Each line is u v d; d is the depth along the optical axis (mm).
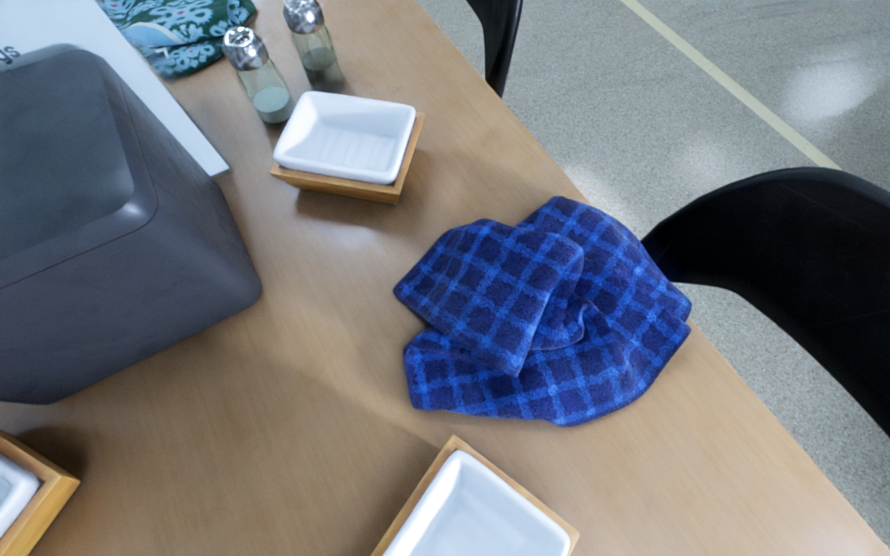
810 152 1316
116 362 299
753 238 394
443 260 337
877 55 1502
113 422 300
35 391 278
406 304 330
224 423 299
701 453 287
